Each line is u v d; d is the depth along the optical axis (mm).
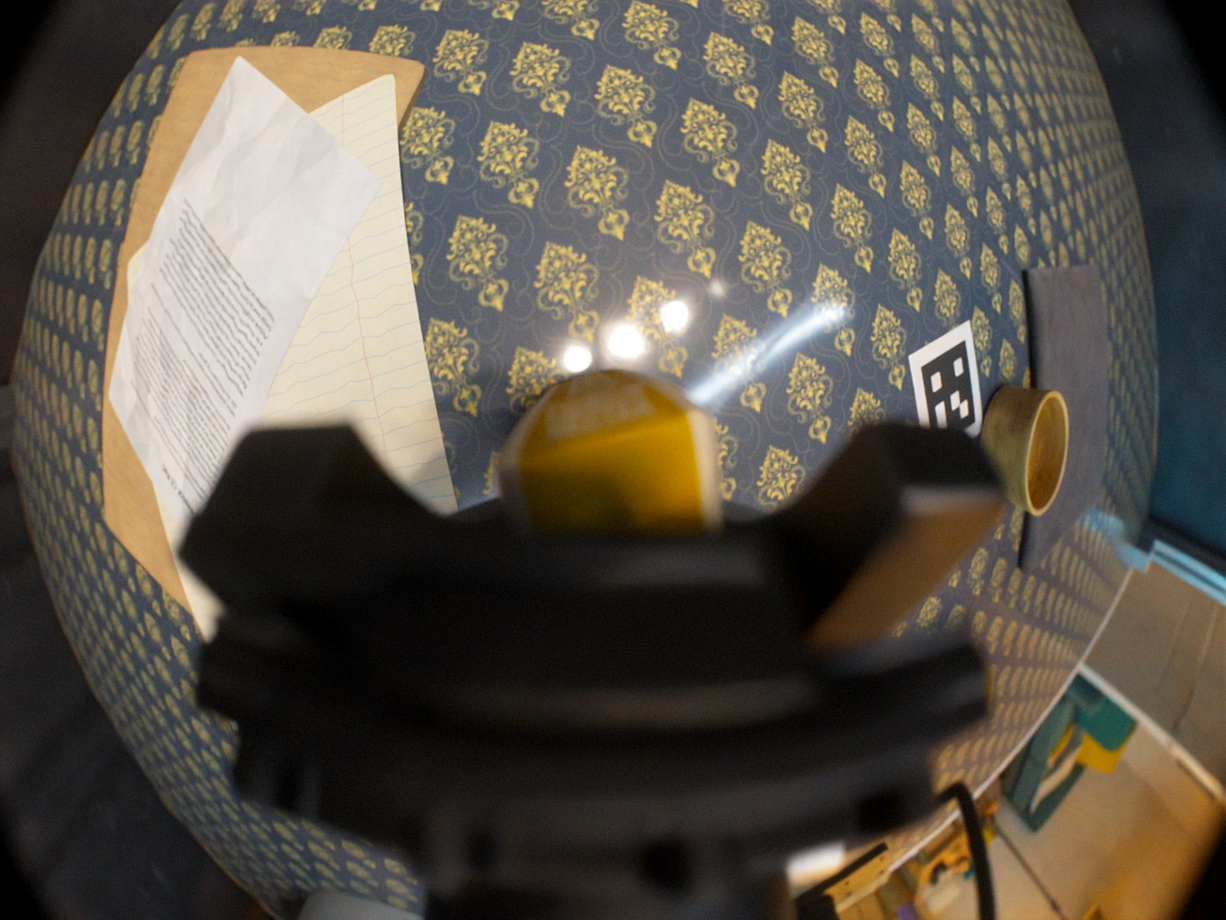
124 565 154
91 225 98
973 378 174
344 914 213
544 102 134
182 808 213
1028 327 171
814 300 160
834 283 159
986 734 260
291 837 215
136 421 134
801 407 169
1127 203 151
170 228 115
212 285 127
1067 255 162
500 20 123
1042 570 219
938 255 158
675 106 138
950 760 256
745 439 170
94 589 153
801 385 167
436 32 121
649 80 135
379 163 129
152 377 131
